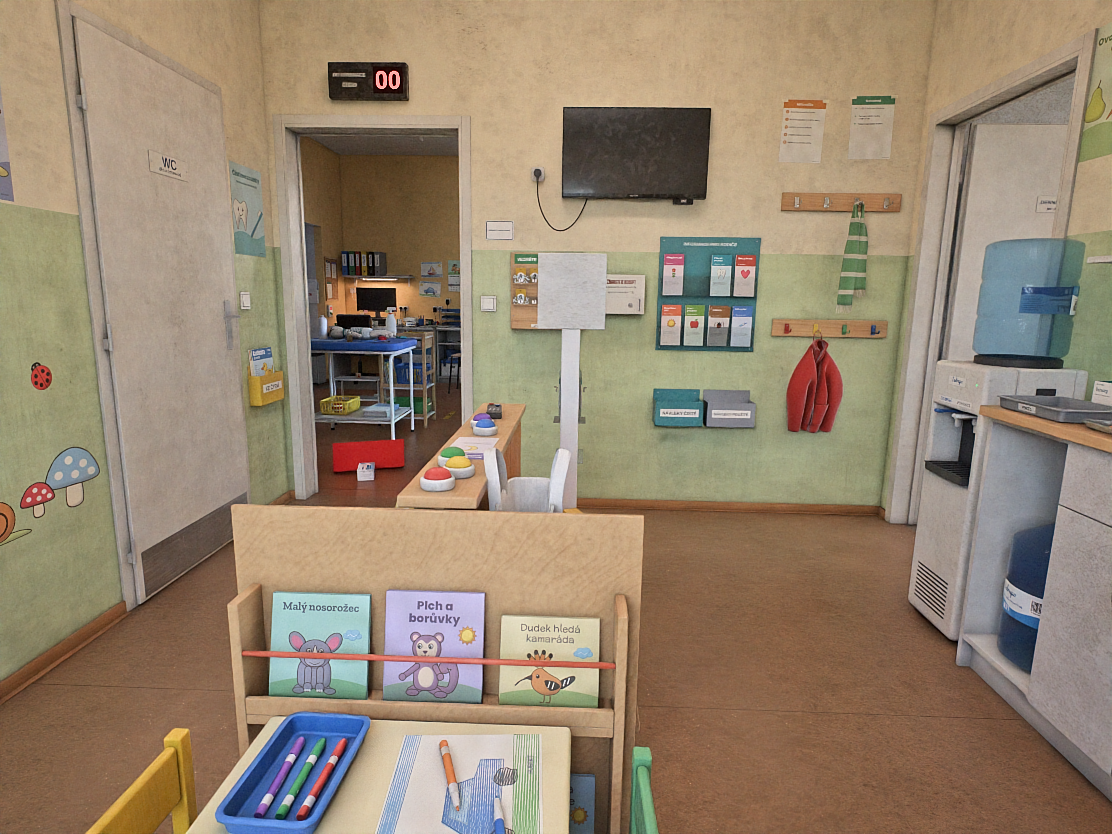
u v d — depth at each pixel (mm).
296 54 3262
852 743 1723
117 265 2245
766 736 1745
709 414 3383
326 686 1113
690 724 1790
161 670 2003
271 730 991
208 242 2788
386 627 1113
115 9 2246
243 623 1074
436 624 1110
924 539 2393
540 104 3264
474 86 3260
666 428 3542
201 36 2751
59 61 2013
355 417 4997
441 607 1111
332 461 4521
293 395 3571
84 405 2145
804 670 2060
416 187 8700
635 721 1158
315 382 8203
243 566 1129
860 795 1542
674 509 3595
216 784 1544
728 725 1788
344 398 5356
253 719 1090
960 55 2903
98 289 2180
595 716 1066
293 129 3365
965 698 1927
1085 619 1556
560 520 1092
